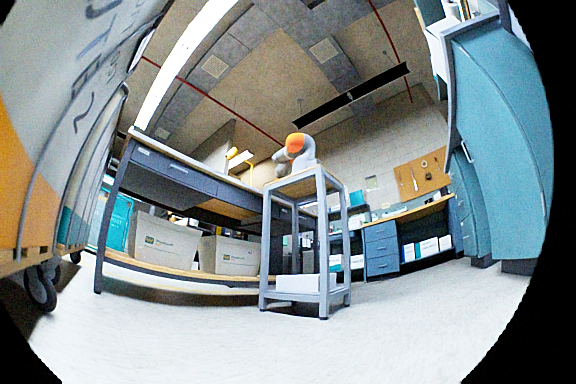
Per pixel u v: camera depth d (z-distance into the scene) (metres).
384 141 3.278
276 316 0.846
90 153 0.527
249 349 0.397
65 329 0.116
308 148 1.500
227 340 0.457
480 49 0.210
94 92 0.306
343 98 3.022
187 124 4.620
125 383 0.084
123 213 2.181
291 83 3.504
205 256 1.369
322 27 2.159
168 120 3.966
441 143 2.305
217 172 1.215
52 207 0.234
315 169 1.149
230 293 1.684
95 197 0.954
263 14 2.073
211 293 1.517
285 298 0.906
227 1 1.730
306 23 2.141
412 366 0.117
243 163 6.121
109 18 0.161
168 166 1.014
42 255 0.170
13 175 0.070
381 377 0.135
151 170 0.936
